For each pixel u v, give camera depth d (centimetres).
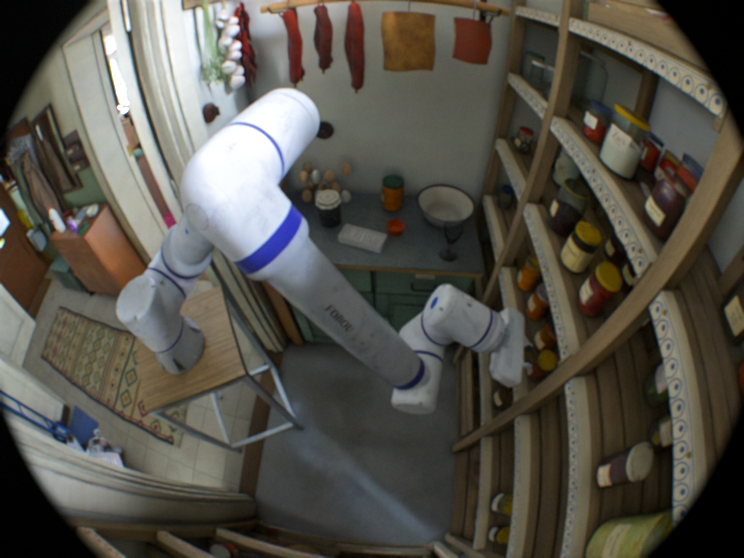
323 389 162.2
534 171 72.5
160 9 38.2
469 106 100.7
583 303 55.4
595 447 38.8
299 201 137.2
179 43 52.2
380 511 119.7
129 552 29.7
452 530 103.3
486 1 64.8
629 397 43.4
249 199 33.5
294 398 158.6
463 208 126.8
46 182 117.8
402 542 107.6
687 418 16.1
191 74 63.5
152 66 50.1
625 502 28.7
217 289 102.5
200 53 64.7
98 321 183.3
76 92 79.8
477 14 70.3
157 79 54.3
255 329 157.9
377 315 53.5
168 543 39.2
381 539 109.2
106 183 136.1
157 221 196.6
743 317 16.0
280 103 40.1
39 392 98.1
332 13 75.9
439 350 70.6
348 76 96.4
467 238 121.1
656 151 41.1
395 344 56.1
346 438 145.1
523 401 69.8
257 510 116.5
